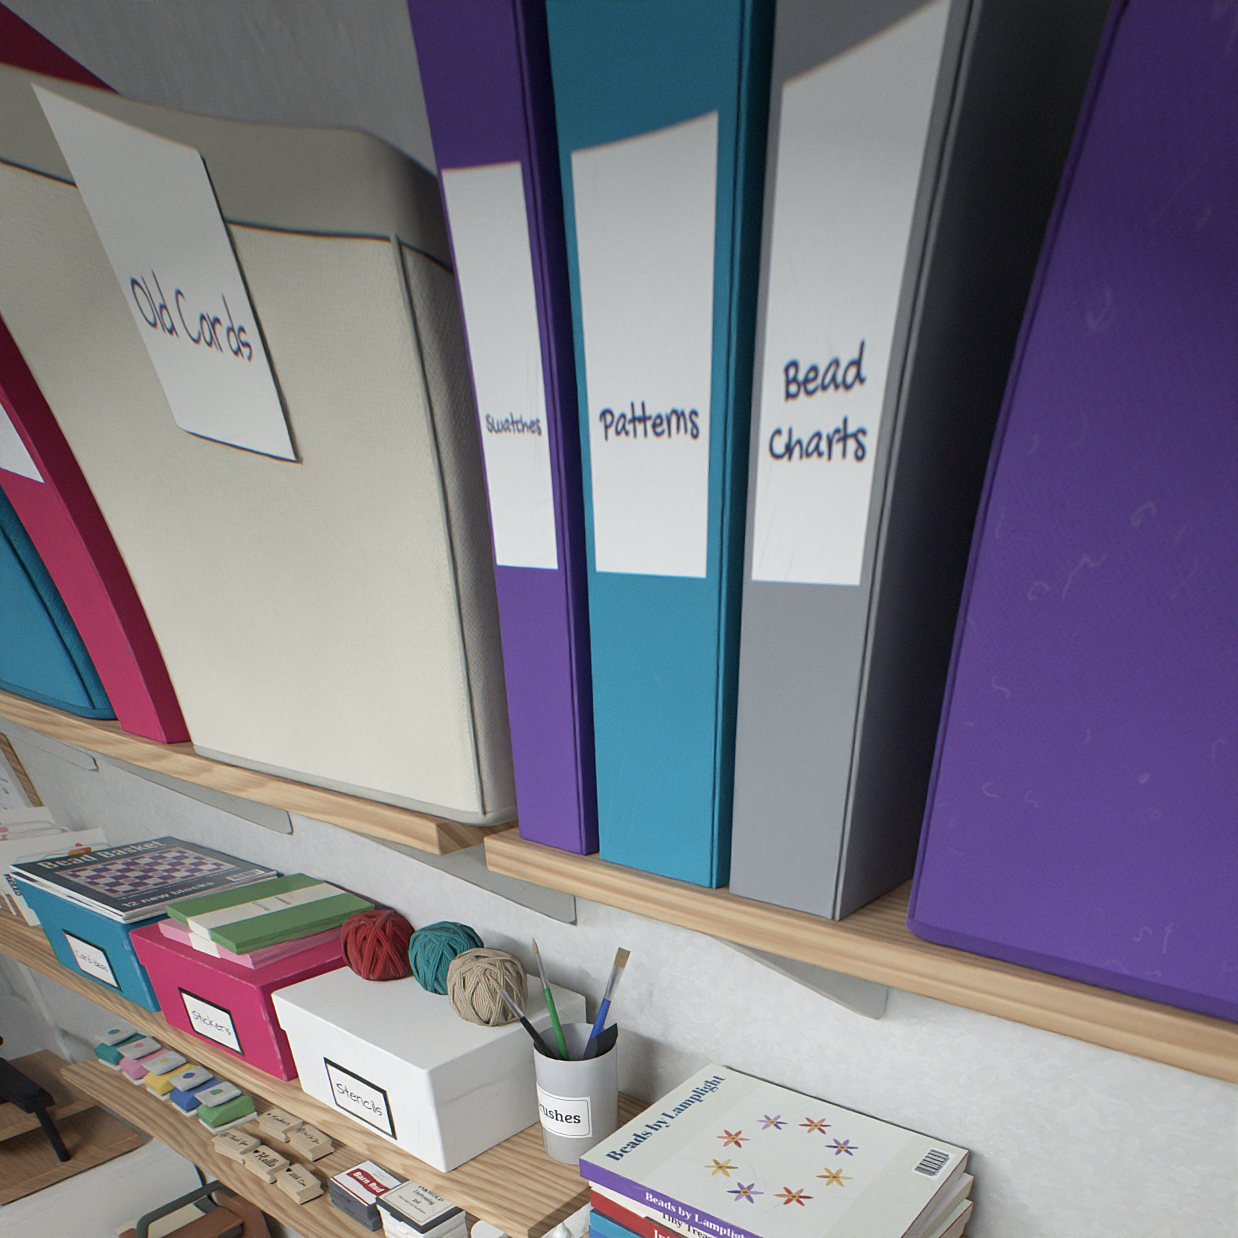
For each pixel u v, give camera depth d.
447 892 0.934
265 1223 1.645
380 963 0.835
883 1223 0.602
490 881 0.736
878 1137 0.687
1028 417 0.283
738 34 0.302
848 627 0.337
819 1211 0.612
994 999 0.361
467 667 0.463
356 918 0.839
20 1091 1.572
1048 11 0.295
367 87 0.630
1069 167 0.270
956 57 0.276
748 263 0.317
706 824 0.416
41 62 0.592
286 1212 1.201
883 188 0.288
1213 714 0.284
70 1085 1.690
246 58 0.675
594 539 0.383
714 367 0.328
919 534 0.333
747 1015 0.765
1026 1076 0.637
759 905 0.414
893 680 0.357
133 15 0.716
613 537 0.377
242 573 0.525
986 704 0.321
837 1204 0.618
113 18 0.727
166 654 0.605
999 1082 0.652
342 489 0.454
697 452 0.342
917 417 0.306
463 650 0.458
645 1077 0.882
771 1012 0.748
